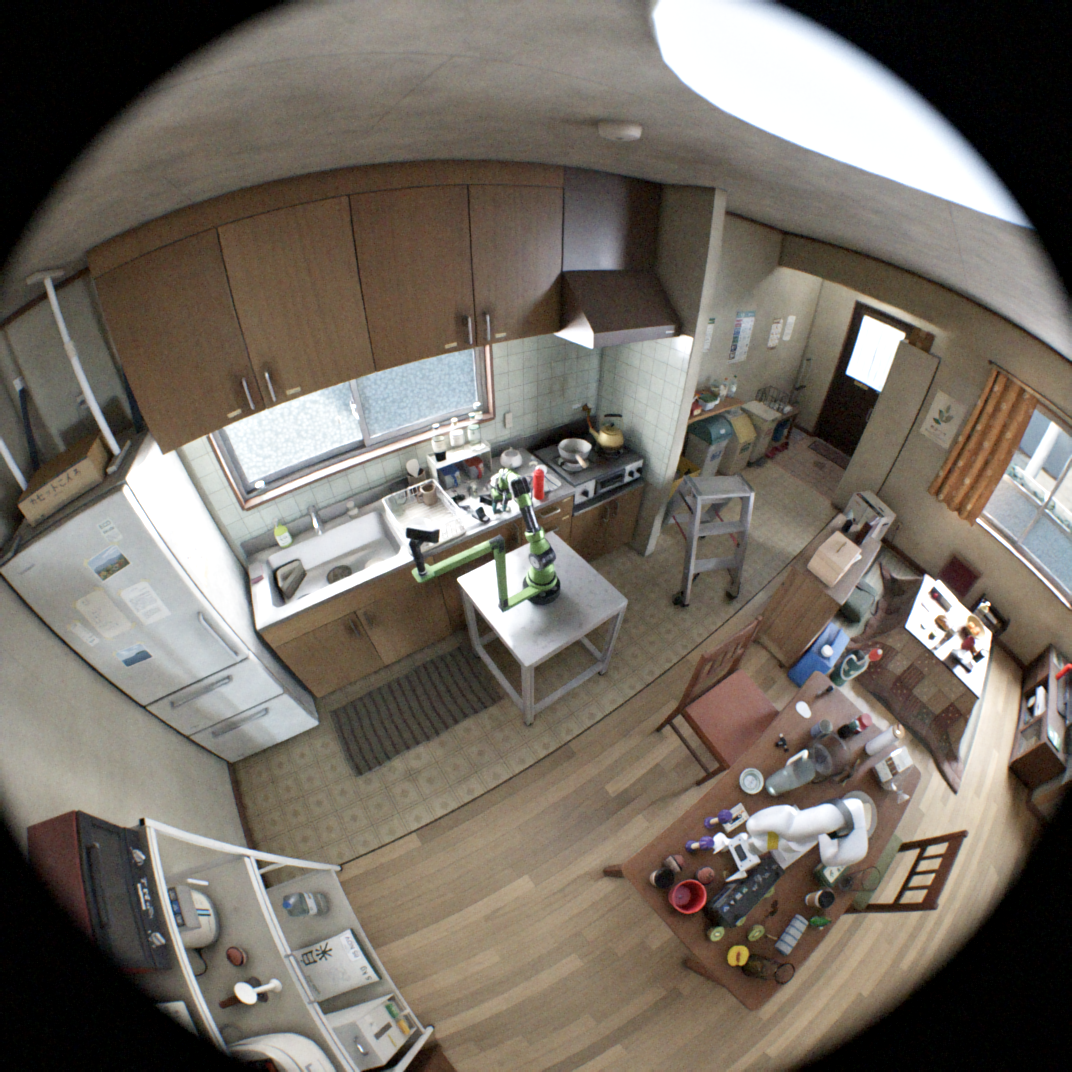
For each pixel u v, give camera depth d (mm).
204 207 688
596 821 1652
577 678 2093
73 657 855
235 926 646
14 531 676
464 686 2198
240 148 416
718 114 416
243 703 1512
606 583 1840
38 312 613
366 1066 480
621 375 2355
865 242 1443
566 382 2411
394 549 2117
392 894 1363
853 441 4017
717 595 2651
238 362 1064
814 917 737
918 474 2487
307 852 1456
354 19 149
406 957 1139
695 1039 777
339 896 1232
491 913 1328
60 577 732
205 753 1521
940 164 131
